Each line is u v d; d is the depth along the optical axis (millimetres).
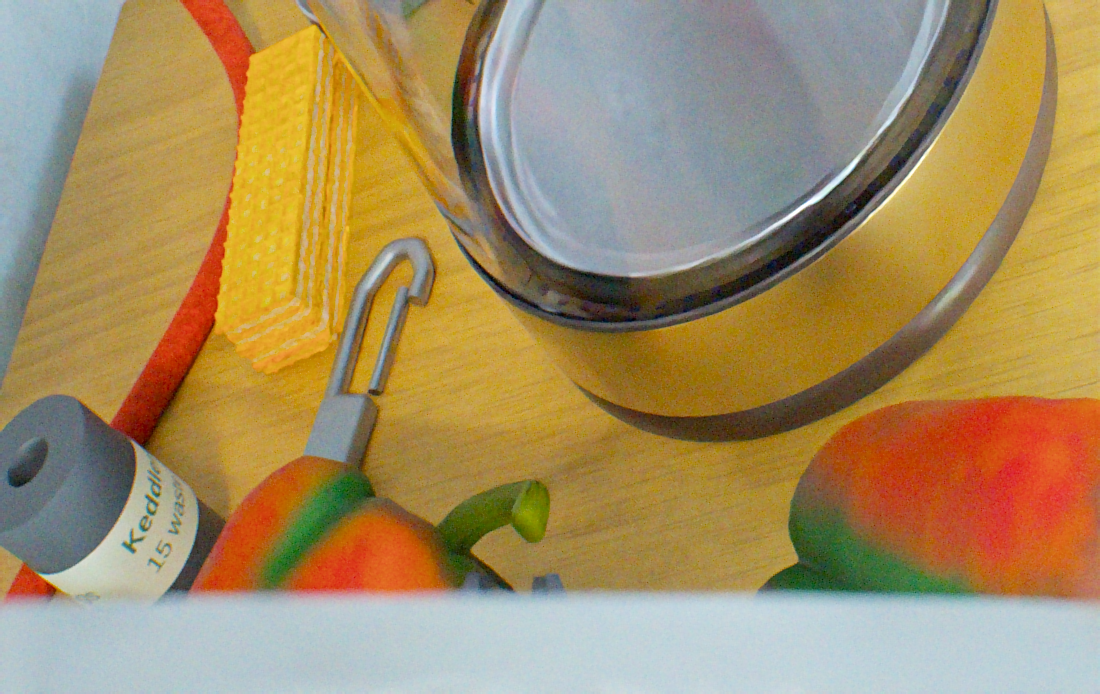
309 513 350
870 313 383
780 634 78
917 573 295
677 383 389
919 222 377
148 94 588
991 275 404
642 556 404
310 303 474
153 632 73
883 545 301
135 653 71
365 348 479
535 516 348
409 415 458
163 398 492
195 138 563
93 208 564
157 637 72
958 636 80
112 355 520
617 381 397
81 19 635
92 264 548
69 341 531
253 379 489
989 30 382
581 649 75
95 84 634
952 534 292
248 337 474
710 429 405
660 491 412
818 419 401
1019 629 81
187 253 532
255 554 347
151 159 566
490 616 77
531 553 417
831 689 73
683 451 416
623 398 404
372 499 354
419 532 346
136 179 564
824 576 316
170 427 492
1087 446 291
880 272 377
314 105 511
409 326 476
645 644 76
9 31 598
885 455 311
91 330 530
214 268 507
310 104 509
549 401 442
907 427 315
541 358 451
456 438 447
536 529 348
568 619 77
